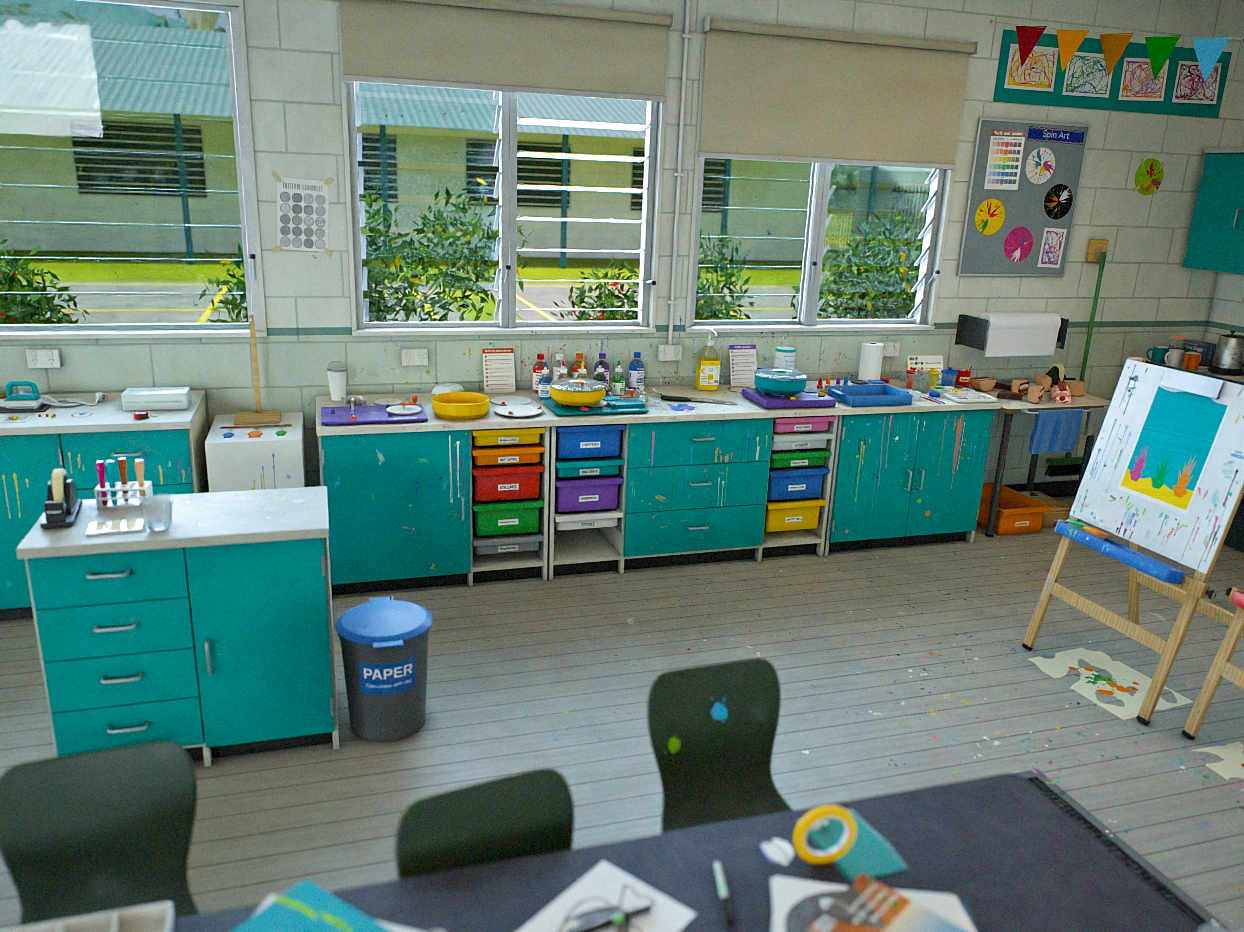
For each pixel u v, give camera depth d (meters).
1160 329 5.636
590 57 4.207
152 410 3.770
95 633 2.653
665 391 4.659
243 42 3.809
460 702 3.285
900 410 4.546
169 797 1.790
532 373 4.574
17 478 3.537
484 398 4.120
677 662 3.616
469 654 3.613
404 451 3.910
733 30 4.332
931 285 5.120
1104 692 3.523
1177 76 5.156
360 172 4.121
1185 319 5.670
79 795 1.739
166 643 2.720
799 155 4.629
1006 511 5.016
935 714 3.330
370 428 3.820
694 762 2.146
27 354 3.883
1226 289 5.595
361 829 2.637
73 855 1.742
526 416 4.075
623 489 4.279
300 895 1.520
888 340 5.106
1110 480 3.580
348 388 4.337
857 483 4.621
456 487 4.022
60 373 3.970
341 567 3.976
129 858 1.777
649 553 4.393
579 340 4.595
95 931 1.429
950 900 1.541
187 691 2.779
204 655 2.762
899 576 4.499
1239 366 5.232
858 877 1.580
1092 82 5.011
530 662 3.572
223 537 2.658
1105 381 5.628
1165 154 5.284
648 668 3.564
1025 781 1.895
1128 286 5.474
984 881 1.616
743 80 4.440
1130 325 5.561
